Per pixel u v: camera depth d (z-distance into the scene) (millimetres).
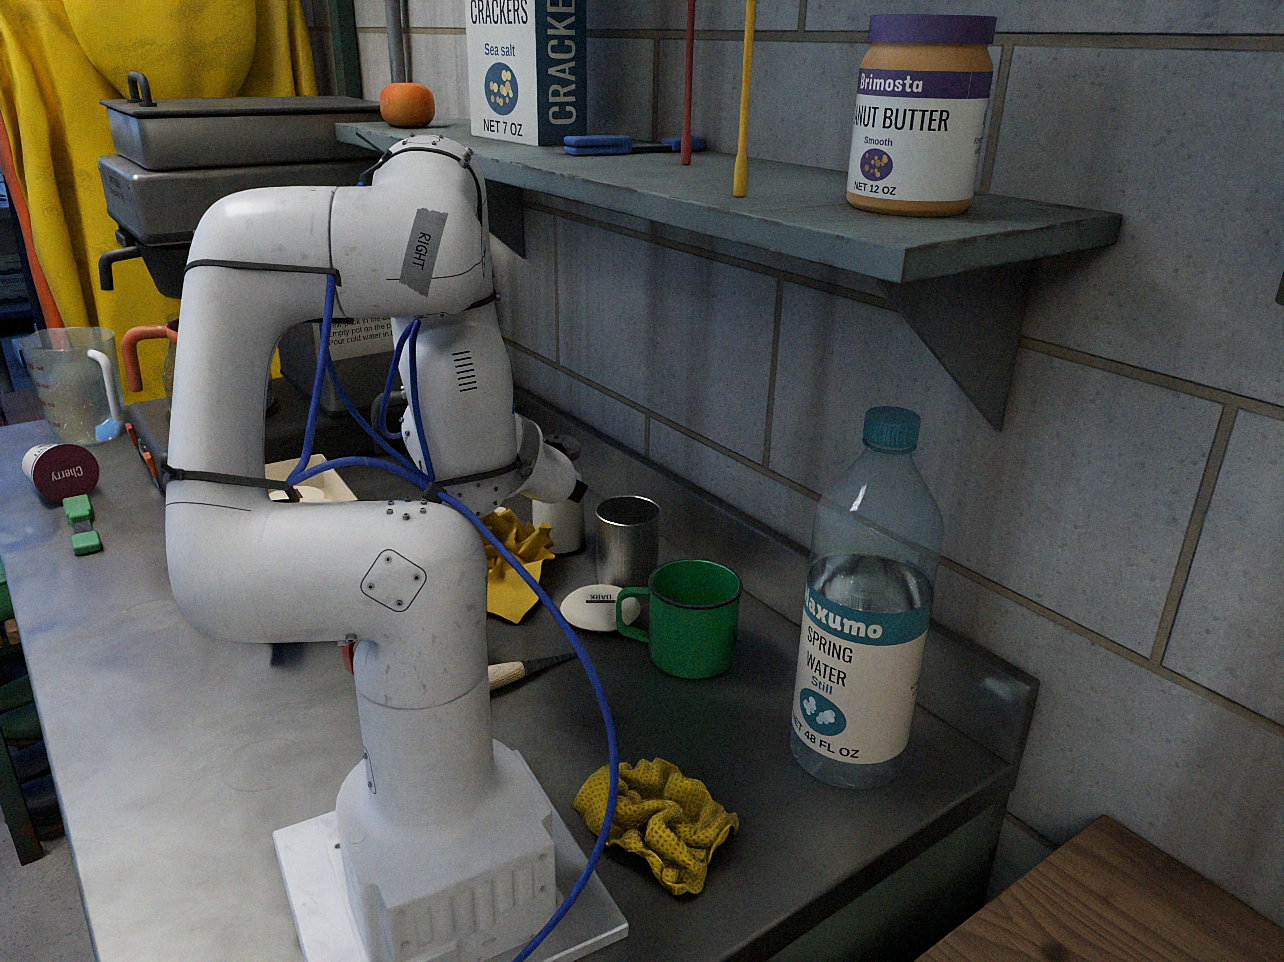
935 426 787
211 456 521
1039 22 638
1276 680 613
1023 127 664
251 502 529
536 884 590
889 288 595
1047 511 720
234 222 551
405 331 676
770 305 913
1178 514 639
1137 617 681
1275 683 614
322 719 818
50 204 1468
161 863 674
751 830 712
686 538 1086
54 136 1481
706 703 847
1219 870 675
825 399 883
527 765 753
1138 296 627
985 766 780
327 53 1678
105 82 1464
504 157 843
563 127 941
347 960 592
